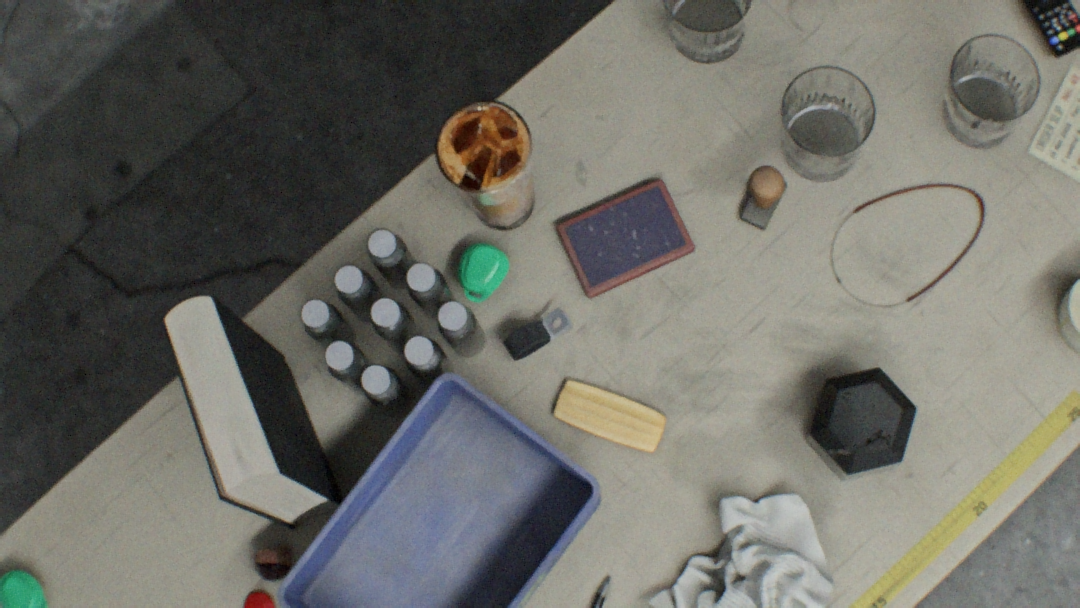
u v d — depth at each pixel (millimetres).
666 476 1418
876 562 1381
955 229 1447
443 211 1496
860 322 1435
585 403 1431
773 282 1451
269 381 1329
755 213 1456
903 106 1481
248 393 1221
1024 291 1427
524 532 1413
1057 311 1420
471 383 1454
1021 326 1420
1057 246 1434
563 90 1515
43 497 1465
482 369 1456
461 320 1367
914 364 1421
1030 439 1393
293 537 1434
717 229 1468
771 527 1395
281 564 1400
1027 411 1400
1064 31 1466
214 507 1448
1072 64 1476
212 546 1439
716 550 1397
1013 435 1396
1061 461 1387
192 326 1242
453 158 1345
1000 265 1435
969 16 1497
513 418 1367
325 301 1486
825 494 1400
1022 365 1411
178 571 1436
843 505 1396
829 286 1446
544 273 1473
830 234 1457
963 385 1412
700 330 1447
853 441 1346
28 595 1414
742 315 1447
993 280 1432
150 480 1459
